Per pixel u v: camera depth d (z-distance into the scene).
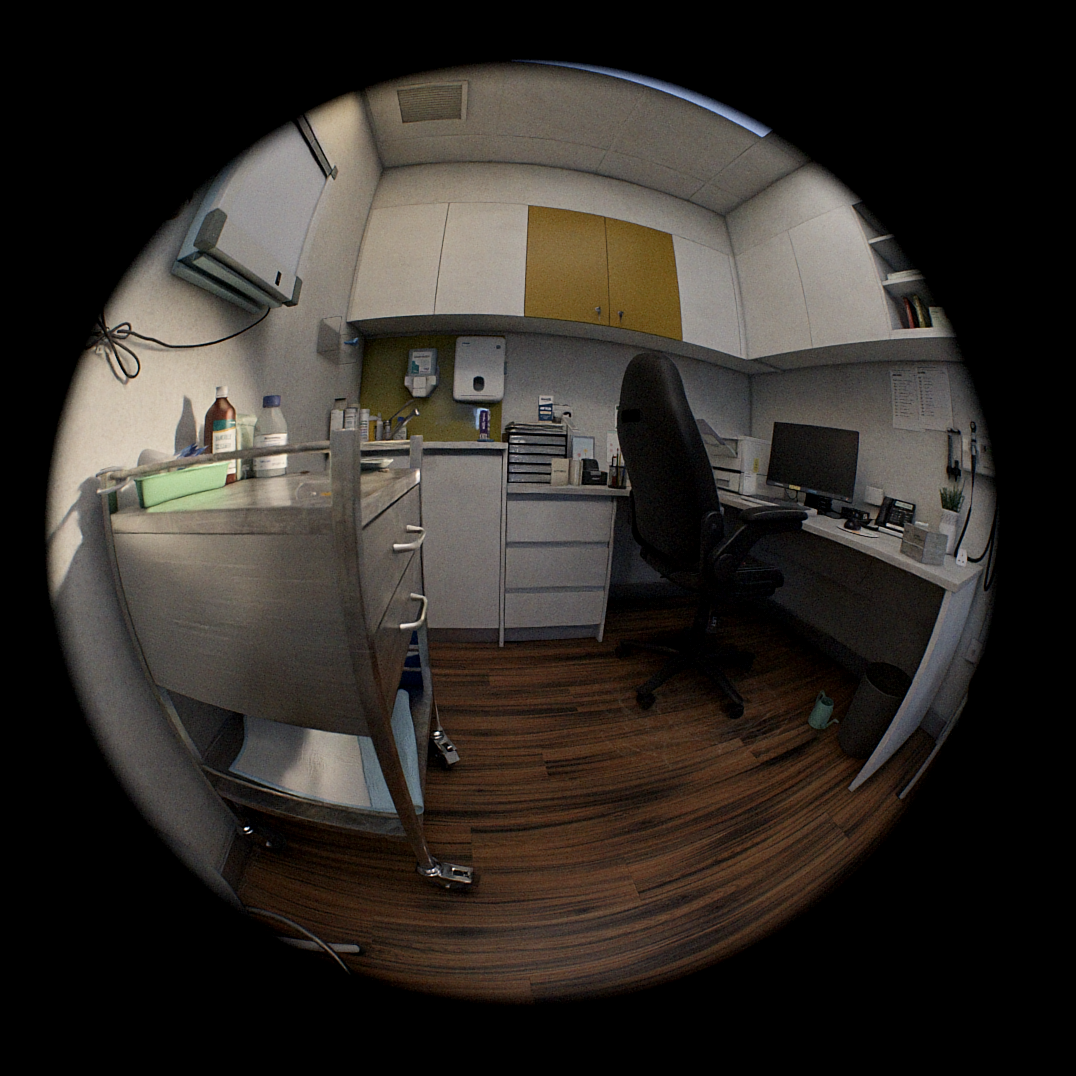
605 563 1.667
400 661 0.539
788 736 0.939
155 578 0.308
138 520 0.286
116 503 0.286
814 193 0.659
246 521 0.317
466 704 1.270
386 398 1.834
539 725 1.172
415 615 0.722
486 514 1.551
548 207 1.350
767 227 1.114
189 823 0.298
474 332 1.813
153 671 0.334
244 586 0.331
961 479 0.588
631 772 0.929
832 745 0.809
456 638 1.719
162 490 0.348
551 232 1.396
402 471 0.710
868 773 0.556
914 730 0.637
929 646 0.454
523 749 1.051
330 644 0.359
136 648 0.318
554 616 1.697
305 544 0.332
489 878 0.565
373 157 0.959
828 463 1.229
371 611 0.393
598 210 1.378
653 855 0.607
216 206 0.249
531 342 1.864
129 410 0.317
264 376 0.818
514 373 1.896
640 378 1.043
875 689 0.689
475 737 1.097
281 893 0.357
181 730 0.372
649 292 1.527
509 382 1.905
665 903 0.445
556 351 1.891
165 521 0.296
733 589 1.013
